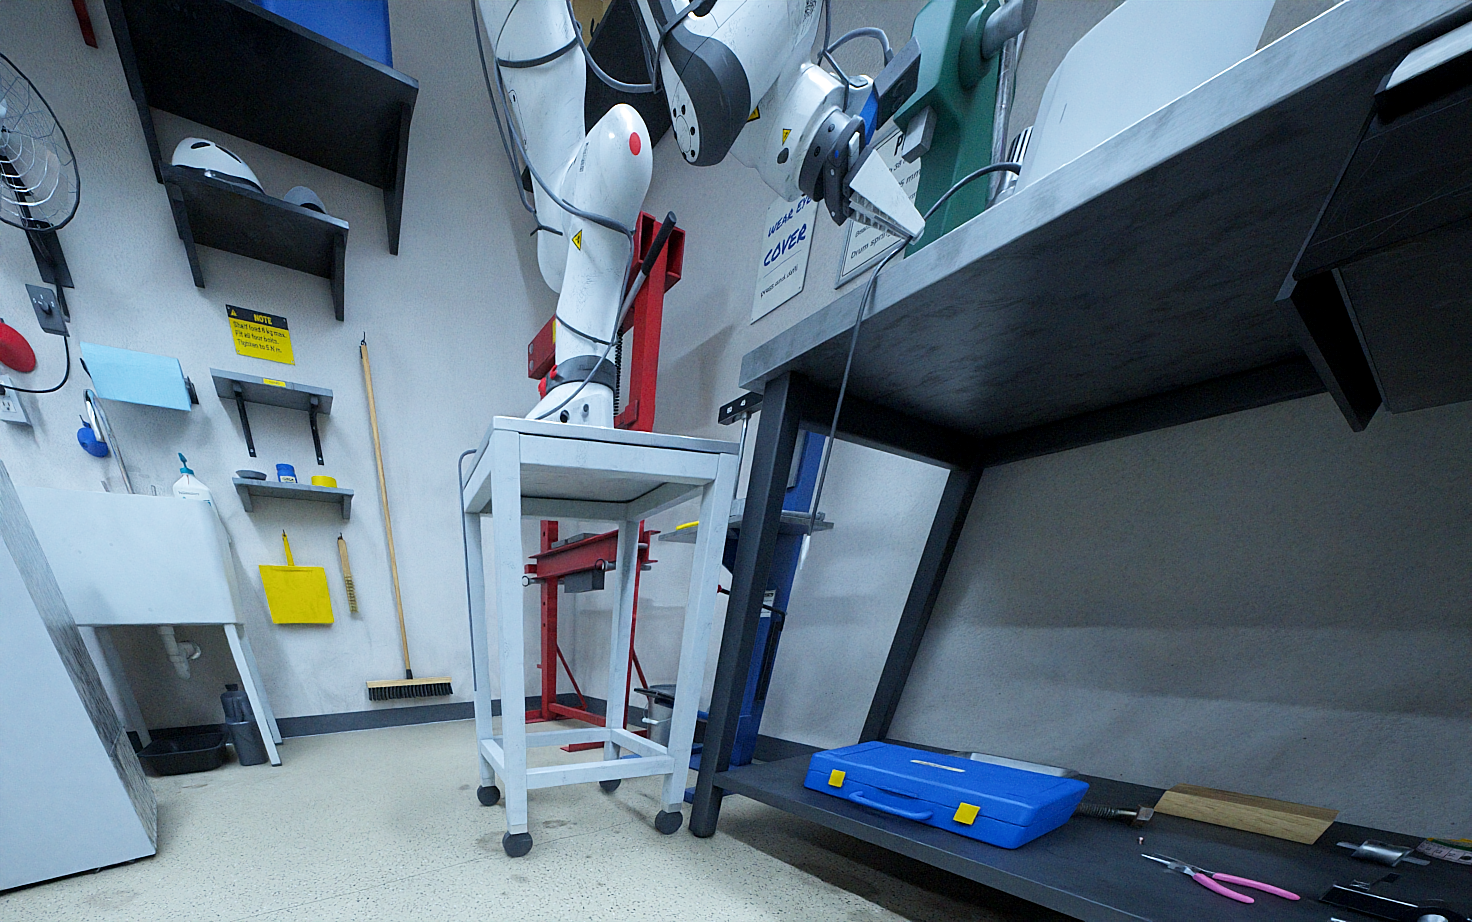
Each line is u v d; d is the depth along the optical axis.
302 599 1.945
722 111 0.509
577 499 1.018
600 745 1.916
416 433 1.922
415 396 1.869
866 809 0.792
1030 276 0.495
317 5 1.175
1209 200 0.400
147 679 1.865
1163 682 0.859
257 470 1.748
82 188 1.314
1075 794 0.665
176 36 1.148
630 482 0.901
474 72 1.560
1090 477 0.882
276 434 1.729
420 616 2.236
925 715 1.217
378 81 1.260
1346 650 0.694
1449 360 0.460
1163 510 0.816
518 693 0.838
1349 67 0.297
